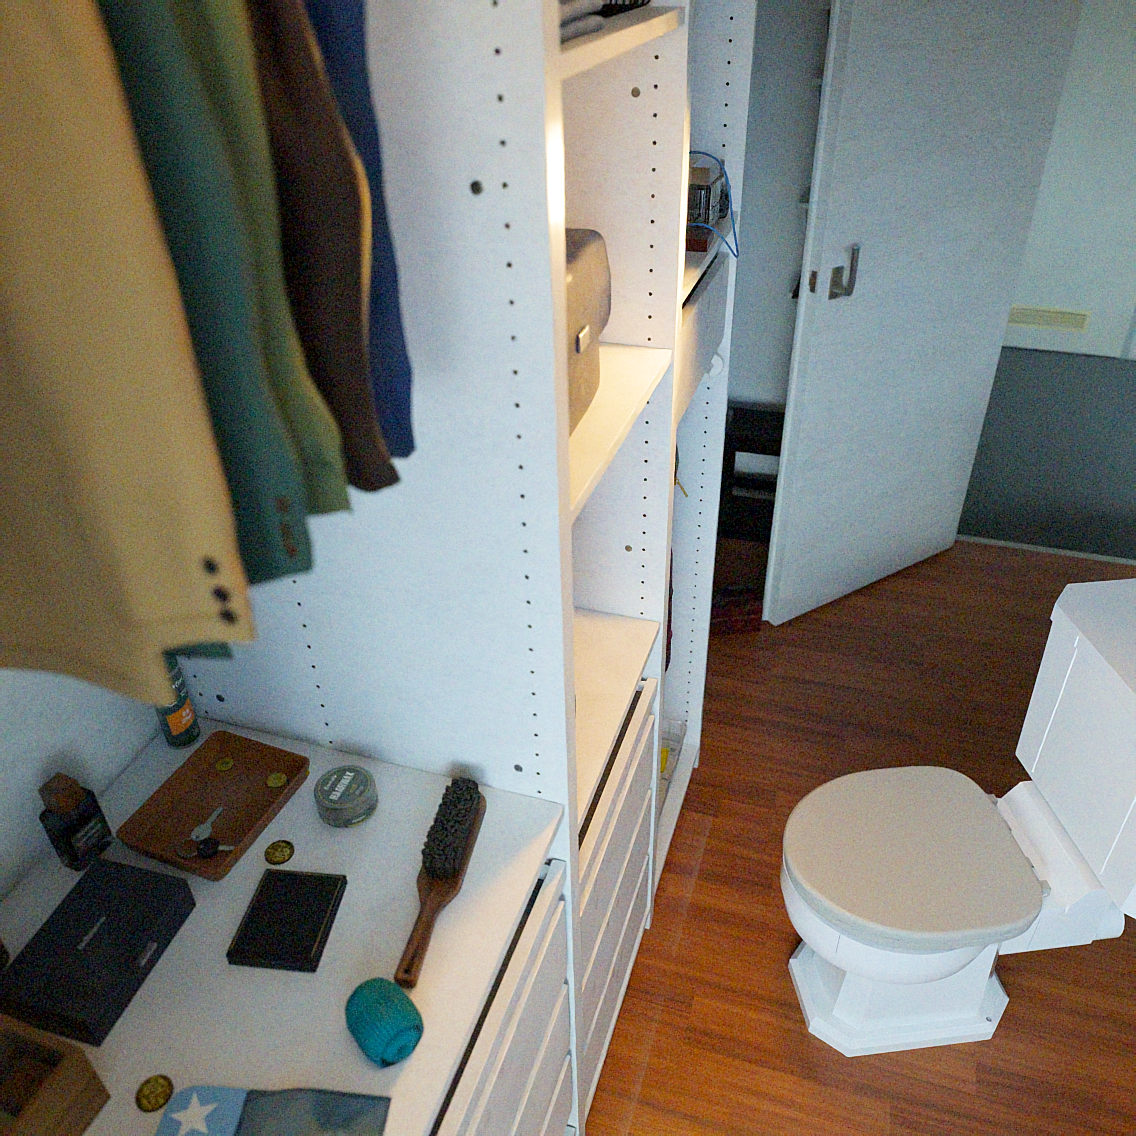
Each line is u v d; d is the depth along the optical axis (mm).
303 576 1087
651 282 1287
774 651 2850
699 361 1599
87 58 361
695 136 1636
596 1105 1777
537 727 1102
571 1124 1626
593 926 1472
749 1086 1799
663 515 1485
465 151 759
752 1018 1910
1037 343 4672
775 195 2894
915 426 2821
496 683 1084
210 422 505
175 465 454
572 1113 1602
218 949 1007
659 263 1269
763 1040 1872
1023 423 4050
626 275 1293
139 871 1036
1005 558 3224
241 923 1012
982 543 3302
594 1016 1646
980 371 2864
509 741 1131
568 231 1101
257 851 1113
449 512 968
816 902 1616
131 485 468
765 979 1980
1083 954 2006
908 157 2284
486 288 819
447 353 867
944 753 2494
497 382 867
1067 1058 1825
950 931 1547
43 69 362
